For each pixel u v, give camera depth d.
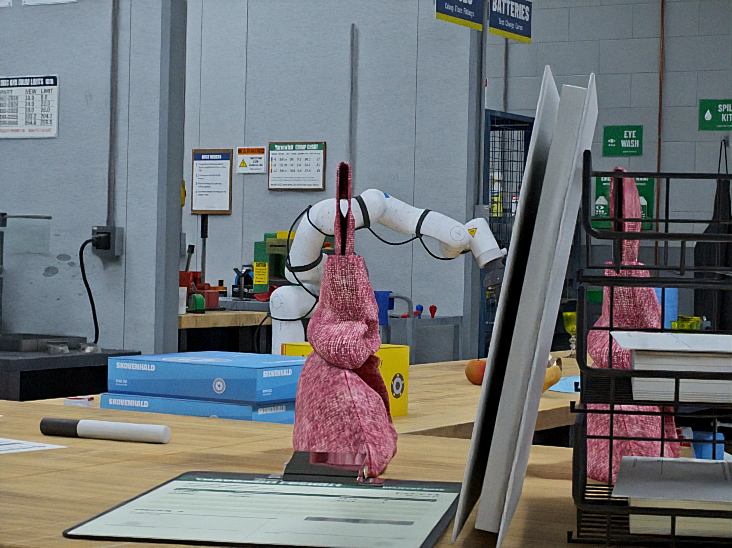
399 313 8.038
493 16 7.926
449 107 7.908
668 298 5.231
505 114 8.117
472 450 1.051
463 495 1.052
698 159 9.856
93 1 6.017
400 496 1.259
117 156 5.963
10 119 6.200
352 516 1.159
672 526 1.034
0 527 1.103
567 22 10.262
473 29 7.844
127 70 5.942
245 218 8.471
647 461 1.247
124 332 5.947
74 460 1.453
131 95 5.933
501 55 10.479
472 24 7.746
